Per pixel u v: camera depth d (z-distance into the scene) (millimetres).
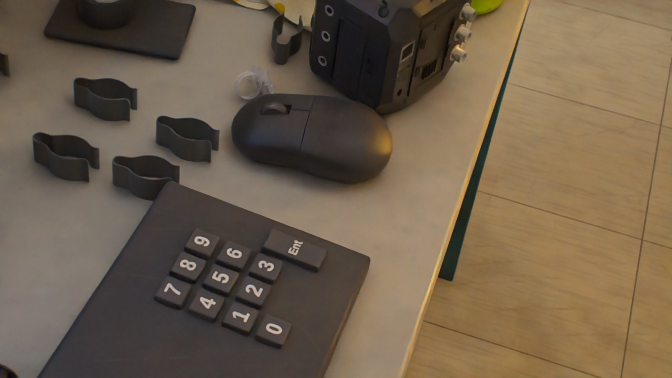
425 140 837
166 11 895
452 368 1658
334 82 851
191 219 724
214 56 876
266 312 684
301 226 760
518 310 1753
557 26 2302
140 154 790
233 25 907
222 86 852
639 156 2046
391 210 781
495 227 1875
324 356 670
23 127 795
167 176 770
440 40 838
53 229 731
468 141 842
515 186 1952
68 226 735
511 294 1775
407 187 799
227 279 690
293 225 759
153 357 648
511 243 1854
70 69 844
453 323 1719
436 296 1753
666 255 1877
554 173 1987
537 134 2056
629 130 2095
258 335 667
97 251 723
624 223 1919
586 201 1946
